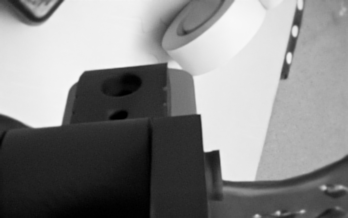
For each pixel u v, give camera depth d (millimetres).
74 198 58
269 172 1482
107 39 350
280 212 126
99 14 347
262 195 123
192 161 56
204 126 380
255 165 398
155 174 55
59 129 62
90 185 58
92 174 58
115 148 59
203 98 378
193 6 355
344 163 122
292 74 1474
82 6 342
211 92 380
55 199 58
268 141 1470
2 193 59
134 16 355
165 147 58
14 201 59
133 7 354
